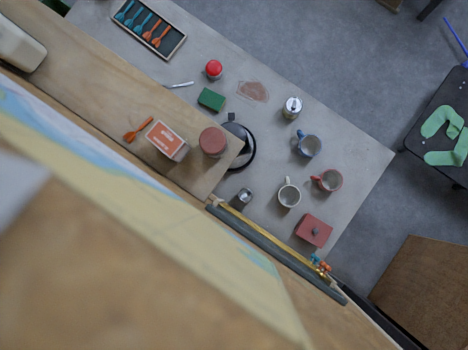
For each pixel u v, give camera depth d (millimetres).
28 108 619
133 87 1150
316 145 1545
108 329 174
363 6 2491
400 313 1942
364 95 2463
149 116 1145
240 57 1581
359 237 2420
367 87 2465
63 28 1158
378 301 2231
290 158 1561
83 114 1146
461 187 2333
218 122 1568
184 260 369
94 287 203
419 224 2424
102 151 717
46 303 162
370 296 2365
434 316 1682
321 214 1550
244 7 2491
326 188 1542
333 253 2415
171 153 1003
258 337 302
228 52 1582
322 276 1036
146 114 1146
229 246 641
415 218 2425
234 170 1537
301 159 1560
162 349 189
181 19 1588
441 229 2422
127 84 1150
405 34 2482
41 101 854
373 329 918
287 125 1567
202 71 1578
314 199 1553
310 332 440
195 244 472
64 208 290
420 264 2064
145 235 362
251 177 1557
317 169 1559
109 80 1151
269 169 1559
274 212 1550
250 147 1353
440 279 1814
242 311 341
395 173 2439
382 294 2241
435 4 2278
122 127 1144
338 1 2492
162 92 1149
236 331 282
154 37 1581
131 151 1140
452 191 2433
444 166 2120
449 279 1751
